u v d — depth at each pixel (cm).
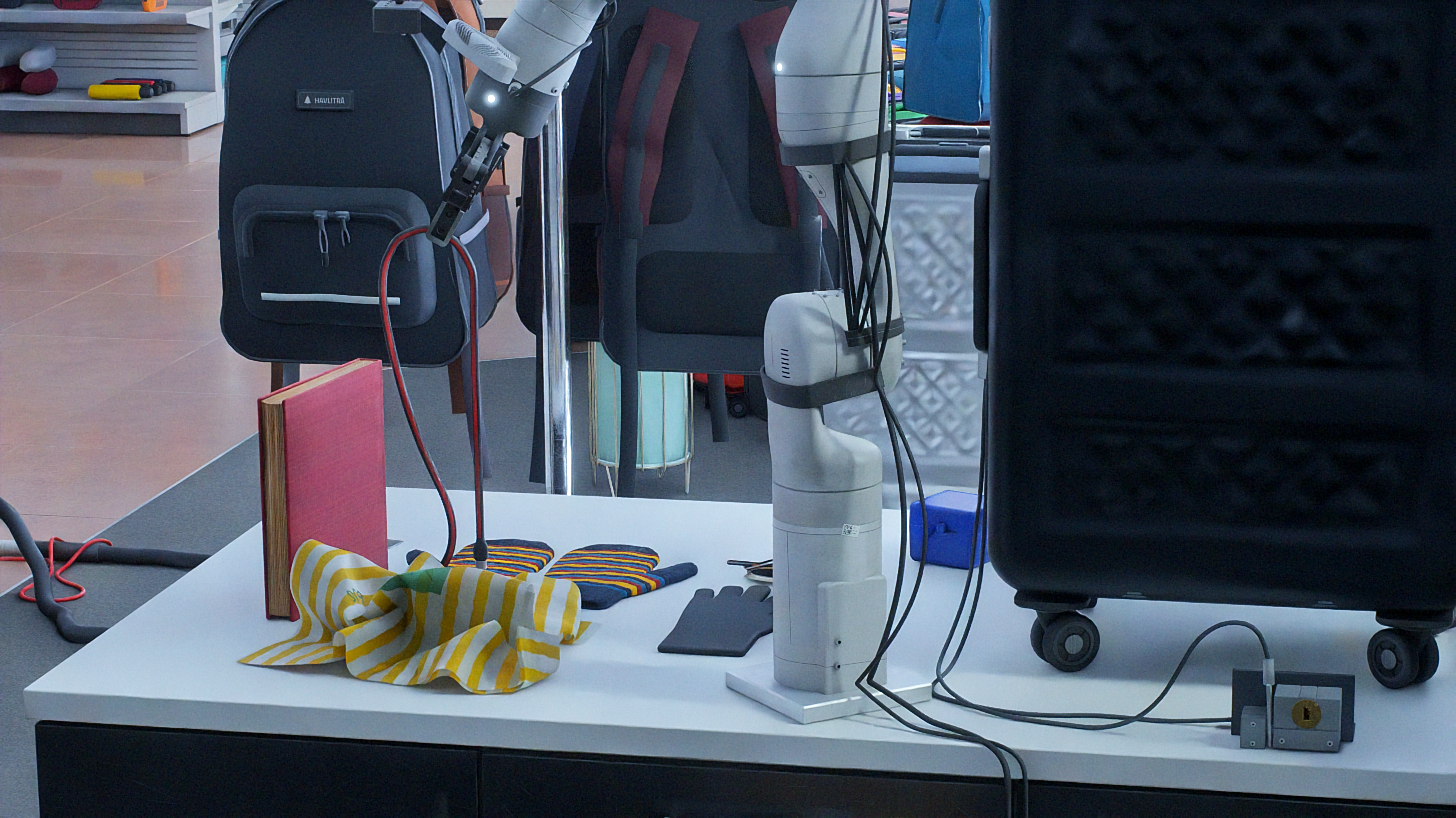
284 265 375.4
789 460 288.3
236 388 849.4
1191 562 293.7
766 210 387.0
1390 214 283.9
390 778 294.3
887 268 280.2
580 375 860.2
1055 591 297.8
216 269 1010.1
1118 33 285.7
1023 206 290.4
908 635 313.3
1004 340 293.5
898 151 506.0
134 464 772.1
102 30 1308.8
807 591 290.0
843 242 283.6
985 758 282.3
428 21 311.5
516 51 309.7
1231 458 291.1
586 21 310.1
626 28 389.2
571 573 330.6
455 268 375.3
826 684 290.5
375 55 370.7
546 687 298.9
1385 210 284.0
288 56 372.9
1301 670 301.7
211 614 322.3
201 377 862.5
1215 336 289.5
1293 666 302.8
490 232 402.2
